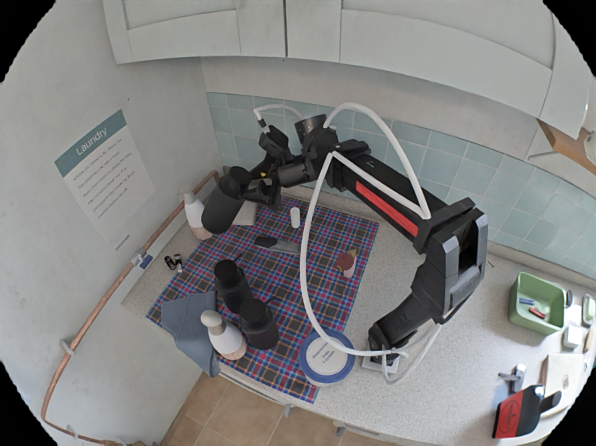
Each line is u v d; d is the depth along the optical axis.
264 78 0.711
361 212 0.907
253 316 0.511
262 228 0.887
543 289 0.636
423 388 0.546
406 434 0.476
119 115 0.553
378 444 1.093
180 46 0.369
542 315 0.611
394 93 0.602
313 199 0.371
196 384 1.266
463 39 0.225
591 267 0.586
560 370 0.455
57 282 0.491
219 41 0.343
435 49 0.249
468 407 0.493
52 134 0.401
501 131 0.536
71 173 0.477
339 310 0.696
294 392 0.562
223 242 0.854
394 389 0.553
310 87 0.681
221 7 0.308
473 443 0.424
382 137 0.694
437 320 0.312
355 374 0.585
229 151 0.969
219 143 0.959
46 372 0.437
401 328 0.428
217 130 0.917
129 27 0.373
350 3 0.254
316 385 0.553
